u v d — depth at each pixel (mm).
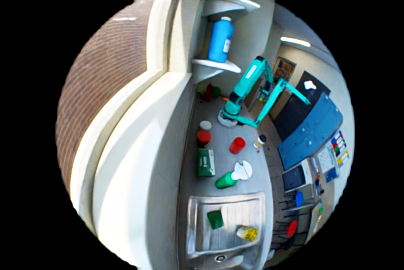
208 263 159
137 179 70
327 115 513
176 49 202
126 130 101
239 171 519
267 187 467
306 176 823
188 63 258
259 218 336
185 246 207
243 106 1003
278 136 2216
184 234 260
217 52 283
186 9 81
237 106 641
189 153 551
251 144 672
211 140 636
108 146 79
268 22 245
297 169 1103
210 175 422
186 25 135
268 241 195
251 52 612
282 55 1614
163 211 135
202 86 980
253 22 317
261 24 305
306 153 993
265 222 306
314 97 932
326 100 478
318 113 731
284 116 2046
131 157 82
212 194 423
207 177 472
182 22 124
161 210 124
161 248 64
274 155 1766
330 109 419
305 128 1076
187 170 485
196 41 271
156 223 88
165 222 135
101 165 61
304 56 760
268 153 1775
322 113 631
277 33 658
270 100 502
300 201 676
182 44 190
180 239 235
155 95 159
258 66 430
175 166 280
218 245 228
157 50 170
